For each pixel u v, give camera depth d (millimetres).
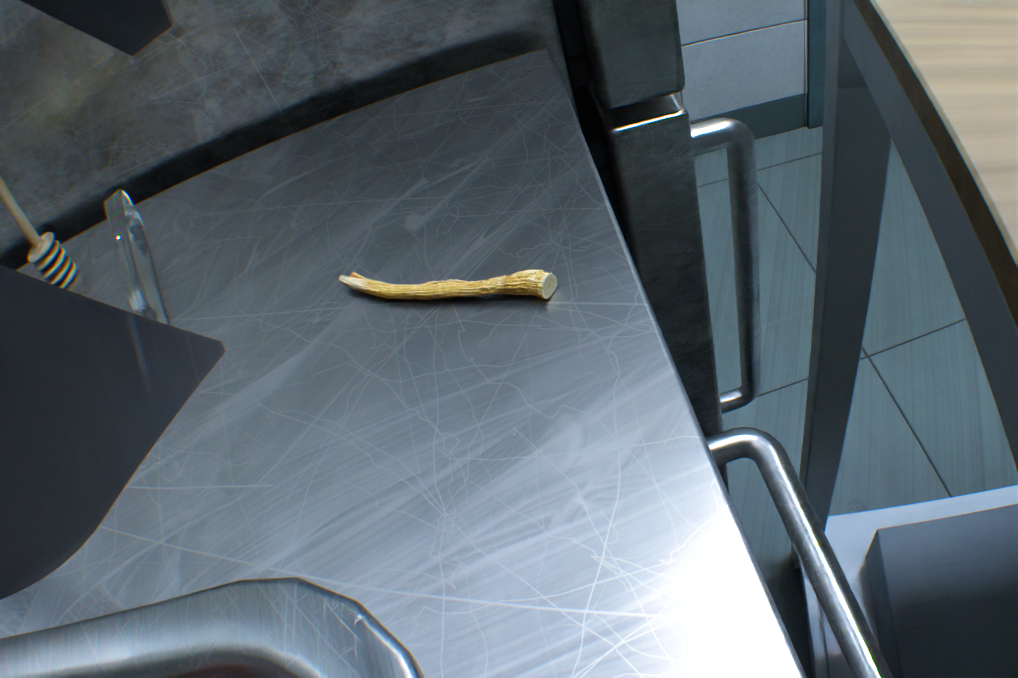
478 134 269
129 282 196
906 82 242
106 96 250
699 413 628
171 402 52
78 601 137
